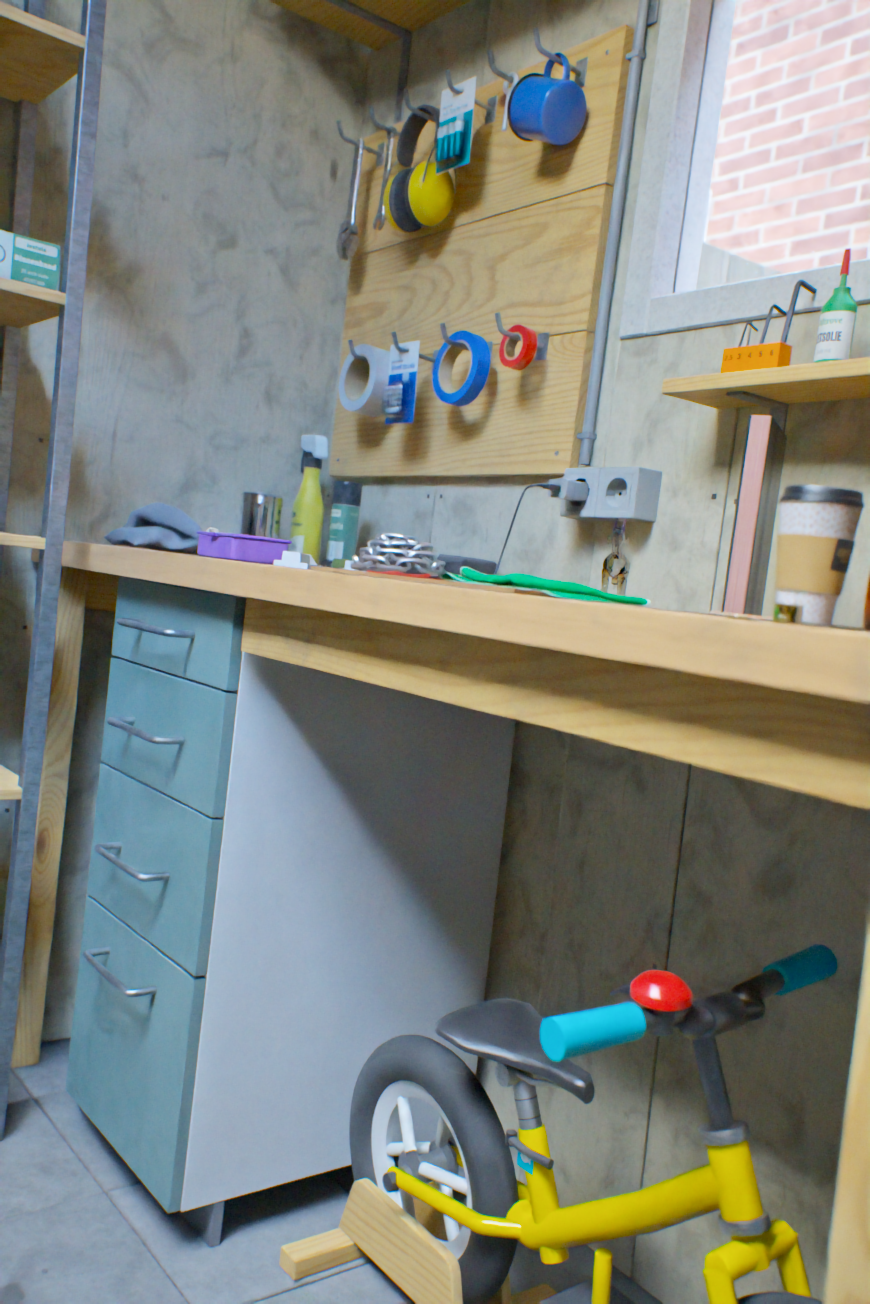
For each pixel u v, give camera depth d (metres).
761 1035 1.372
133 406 1.968
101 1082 1.624
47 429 1.885
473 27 1.914
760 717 0.791
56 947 2.003
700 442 1.487
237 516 2.110
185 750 1.475
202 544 1.539
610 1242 1.545
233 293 2.055
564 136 1.644
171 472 2.023
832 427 1.336
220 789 1.409
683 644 0.792
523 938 1.704
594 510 1.567
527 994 1.692
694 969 1.453
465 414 1.847
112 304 1.926
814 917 1.323
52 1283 1.384
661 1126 1.485
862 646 0.686
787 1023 1.345
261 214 2.070
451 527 1.891
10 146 1.803
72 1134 1.724
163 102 1.940
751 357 1.350
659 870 1.504
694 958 1.454
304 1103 1.543
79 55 1.588
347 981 1.562
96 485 1.945
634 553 1.566
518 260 1.763
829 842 1.312
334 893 1.531
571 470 1.607
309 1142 1.556
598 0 1.683
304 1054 1.533
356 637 1.193
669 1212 1.095
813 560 0.897
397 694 1.555
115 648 1.674
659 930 1.500
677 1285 1.455
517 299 1.760
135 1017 1.548
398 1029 1.627
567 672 0.941
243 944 1.455
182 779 1.477
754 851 1.390
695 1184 1.070
